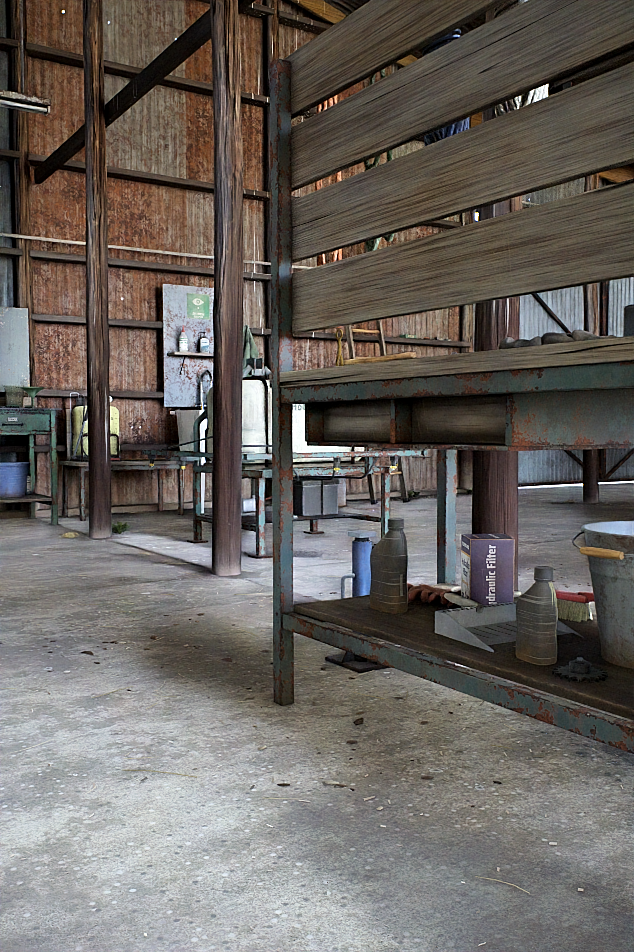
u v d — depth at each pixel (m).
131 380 7.833
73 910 1.340
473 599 2.135
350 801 1.728
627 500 8.774
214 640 3.042
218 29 4.215
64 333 7.512
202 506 7.462
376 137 1.972
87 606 3.630
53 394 7.324
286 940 1.260
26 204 7.161
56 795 1.760
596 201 1.482
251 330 8.281
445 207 1.792
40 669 2.682
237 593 3.905
